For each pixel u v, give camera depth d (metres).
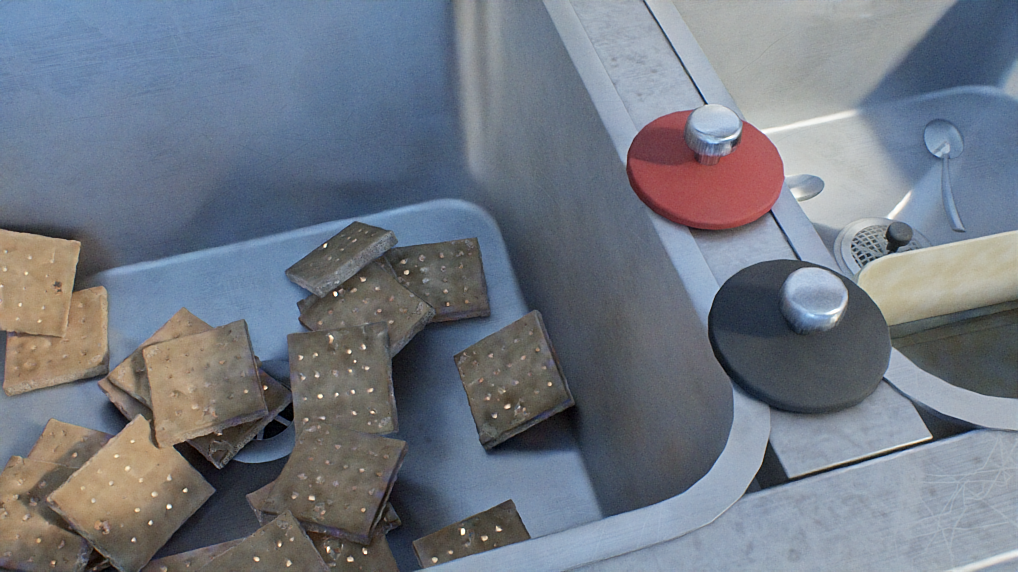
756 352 0.364
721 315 0.376
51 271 0.681
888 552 0.326
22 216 0.679
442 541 0.600
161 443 0.609
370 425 0.640
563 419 0.664
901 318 0.665
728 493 0.338
